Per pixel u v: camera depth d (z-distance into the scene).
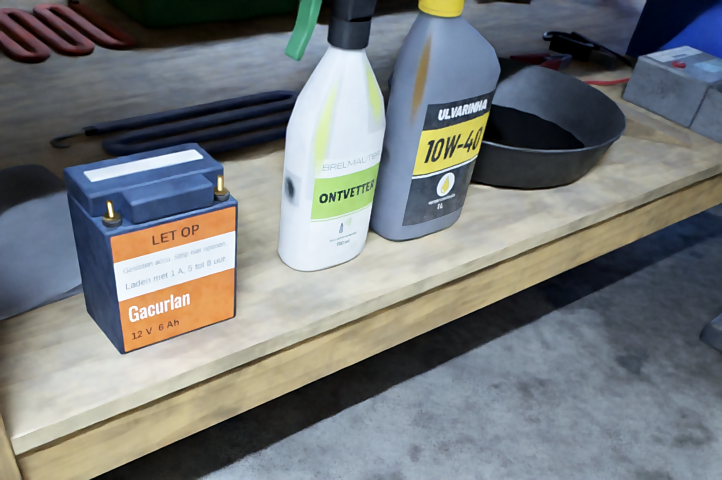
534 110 0.989
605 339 1.189
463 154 0.696
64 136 0.823
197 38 1.093
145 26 1.099
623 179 0.891
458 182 0.720
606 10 1.409
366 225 0.686
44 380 0.552
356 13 0.537
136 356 0.581
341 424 0.995
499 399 1.061
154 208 0.504
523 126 0.959
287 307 0.645
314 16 0.523
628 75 1.158
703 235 1.469
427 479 0.939
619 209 0.859
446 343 1.142
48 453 0.551
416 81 0.618
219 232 0.552
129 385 0.557
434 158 0.674
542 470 0.970
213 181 0.544
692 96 1.000
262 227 0.735
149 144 0.830
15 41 1.018
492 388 1.077
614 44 1.264
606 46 1.252
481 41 0.625
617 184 0.880
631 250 1.399
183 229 0.530
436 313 0.771
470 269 0.739
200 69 1.010
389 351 1.115
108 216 0.499
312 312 0.643
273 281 0.671
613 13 1.399
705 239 1.458
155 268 0.539
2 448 0.504
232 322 0.623
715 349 1.199
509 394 1.071
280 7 1.192
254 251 0.703
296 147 0.598
